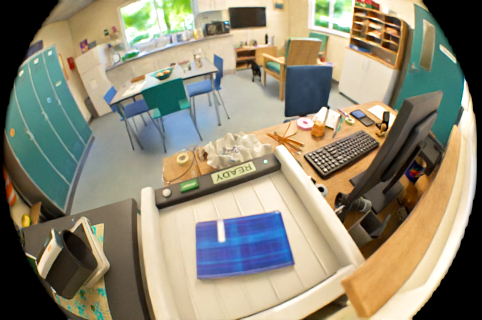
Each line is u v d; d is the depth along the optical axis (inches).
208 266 9.76
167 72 62.08
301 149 27.54
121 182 61.82
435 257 3.58
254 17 120.42
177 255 10.75
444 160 8.30
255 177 15.21
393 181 17.17
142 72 105.63
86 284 7.55
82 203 53.71
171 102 59.18
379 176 14.07
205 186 14.19
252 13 117.22
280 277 9.32
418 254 4.51
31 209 29.39
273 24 131.63
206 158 28.09
